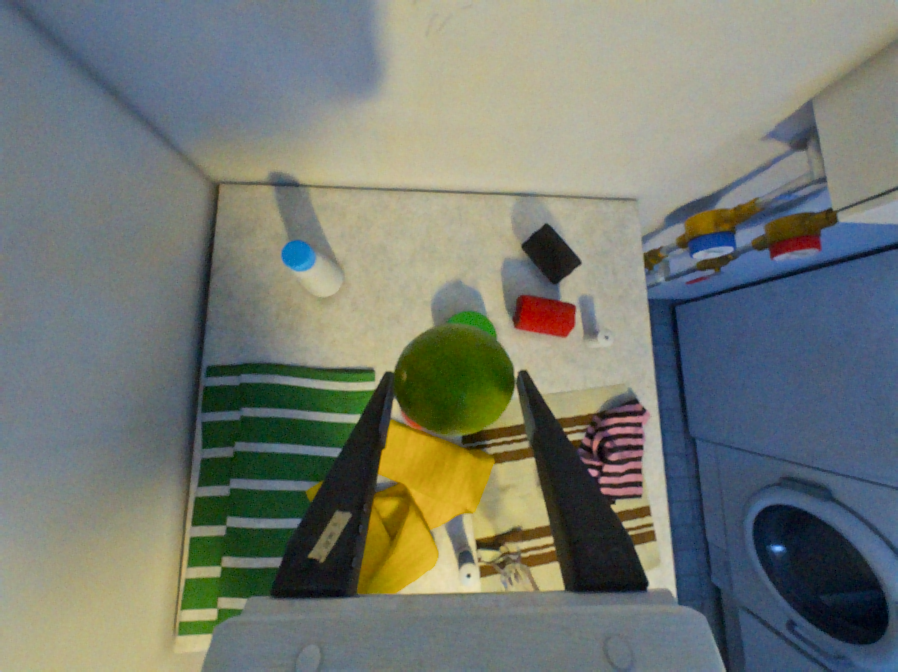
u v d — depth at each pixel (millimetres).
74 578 310
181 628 420
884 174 308
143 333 387
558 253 489
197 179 478
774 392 1070
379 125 399
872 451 834
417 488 456
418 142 430
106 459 342
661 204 601
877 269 825
